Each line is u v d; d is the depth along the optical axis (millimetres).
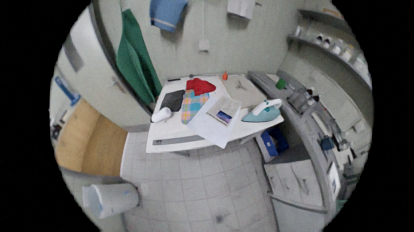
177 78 700
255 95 527
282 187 389
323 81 295
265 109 352
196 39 458
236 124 385
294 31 322
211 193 638
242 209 480
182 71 656
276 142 836
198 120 387
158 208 417
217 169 836
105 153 633
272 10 243
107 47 196
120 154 738
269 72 857
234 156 945
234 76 708
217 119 396
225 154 965
